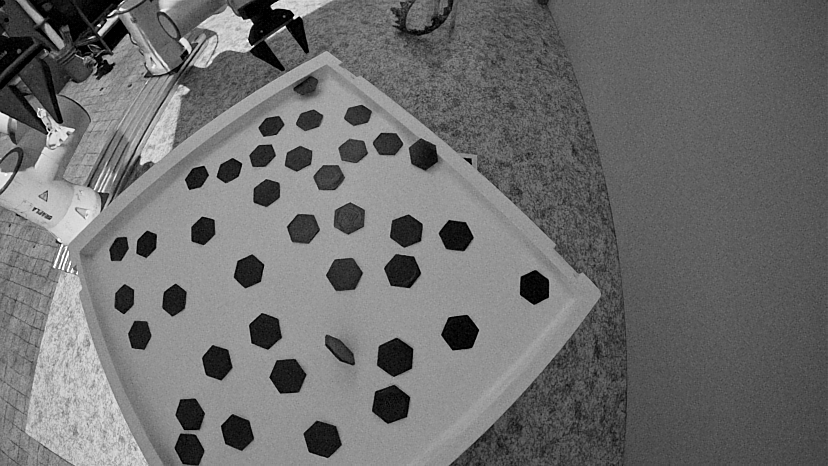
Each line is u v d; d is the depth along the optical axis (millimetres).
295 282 244
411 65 739
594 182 622
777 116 214
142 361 211
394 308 238
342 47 767
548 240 246
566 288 243
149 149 637
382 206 270
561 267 237
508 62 761
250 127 303
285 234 259
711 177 327
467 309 239
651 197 465
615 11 530
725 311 287
